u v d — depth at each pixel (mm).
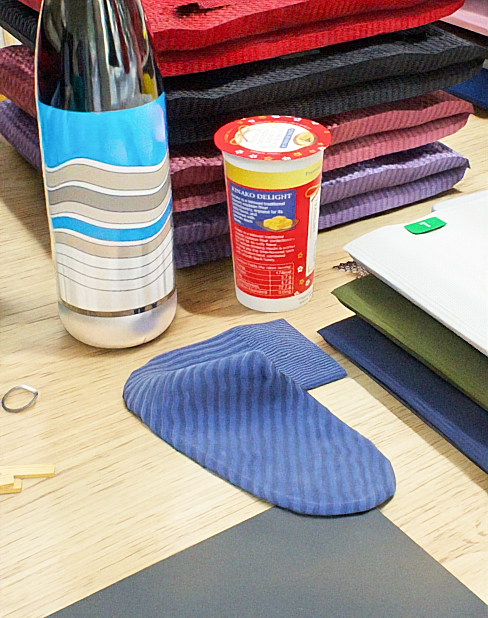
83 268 660
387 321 644
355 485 573
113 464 599
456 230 675
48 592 521
